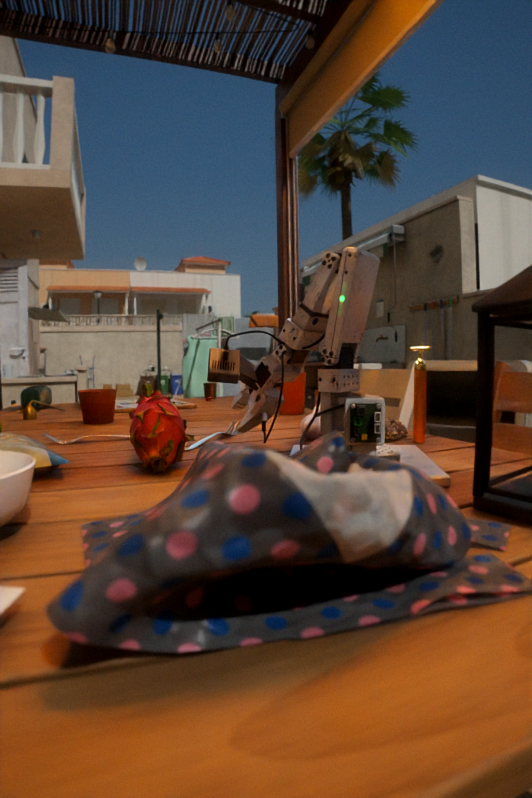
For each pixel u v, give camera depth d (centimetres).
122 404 129.8
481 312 34.2
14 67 626.3
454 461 53.8
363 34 144.4
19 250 592.2
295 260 219.4
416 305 465.0
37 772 11.6
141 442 51.5
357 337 53.2
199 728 13.7
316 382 639.0
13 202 412.7
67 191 398.1
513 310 33.2
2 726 13.3
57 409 128.7
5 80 361.3
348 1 146.4
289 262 218.9
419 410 66.8
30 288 841.6
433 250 435.3
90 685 15.6
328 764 12.1
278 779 11.6
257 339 744.4
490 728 13.0
